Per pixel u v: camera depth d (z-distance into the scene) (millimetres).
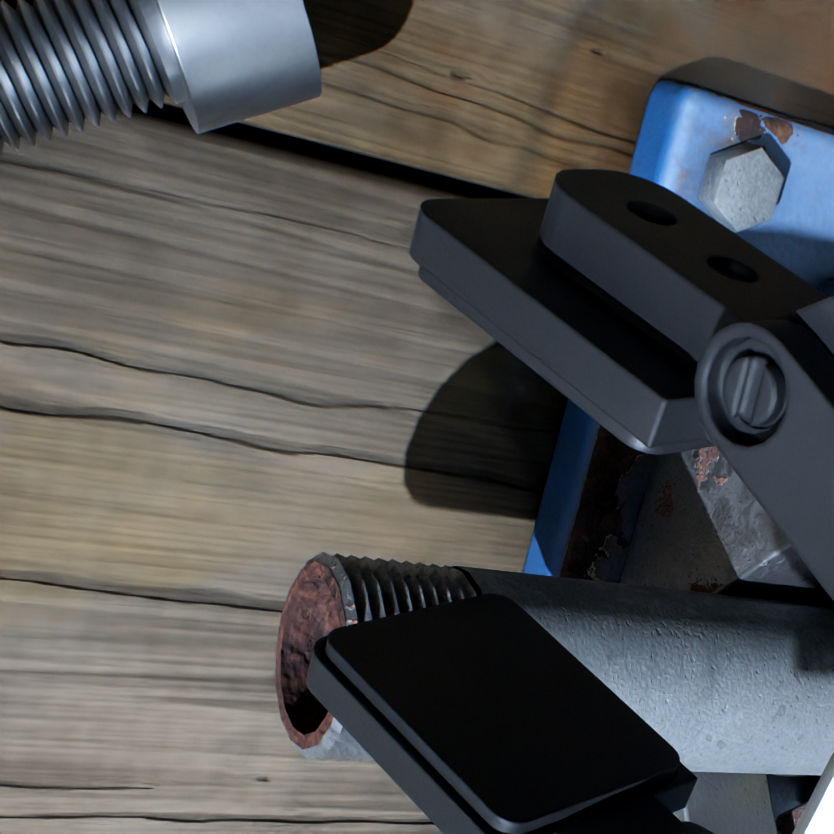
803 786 379
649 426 144
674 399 143
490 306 155
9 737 294
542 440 321
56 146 255
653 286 151
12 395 268
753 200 296
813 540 137
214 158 267
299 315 286
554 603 262
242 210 273
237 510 296
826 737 293
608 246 153
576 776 185
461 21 277
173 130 262
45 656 290
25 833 304
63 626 290
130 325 272
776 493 139
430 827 350
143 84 238
